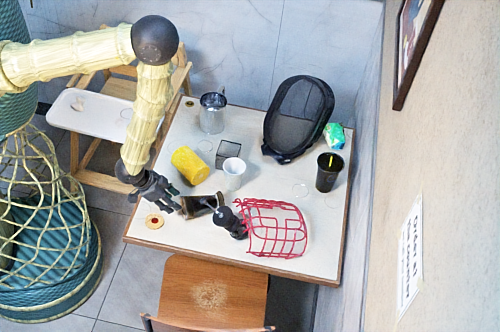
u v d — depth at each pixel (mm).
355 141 2307
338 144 2164
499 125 727
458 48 1006
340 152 2184
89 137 3120
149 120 1467
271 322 2514
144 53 1293
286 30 2469
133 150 1563
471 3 978
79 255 2395
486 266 674
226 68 2695
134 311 2491
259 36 2521
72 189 2634
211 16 2489
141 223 1897
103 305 2495
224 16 2476
